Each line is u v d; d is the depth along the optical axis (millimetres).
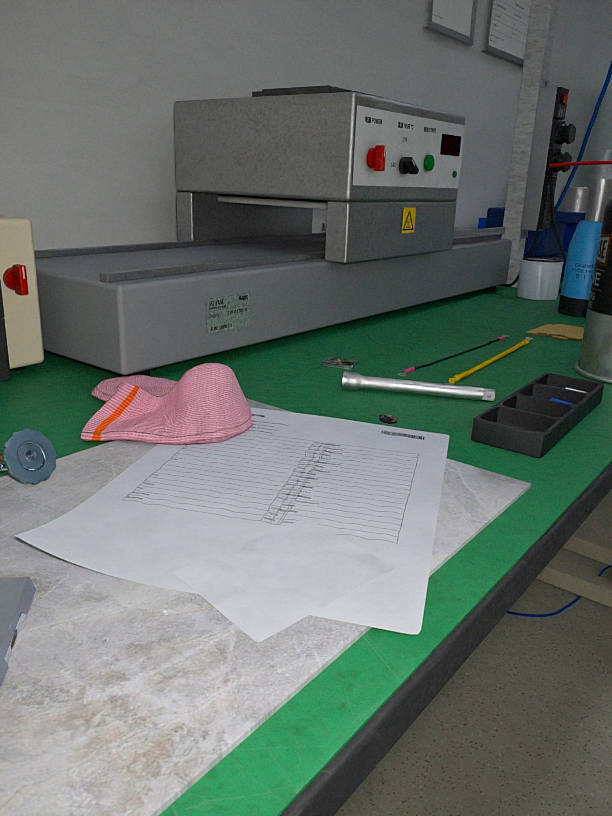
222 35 1089
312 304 865
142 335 659
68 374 694
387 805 1081
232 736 251
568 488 476
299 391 669
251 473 472
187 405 533
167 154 1058
